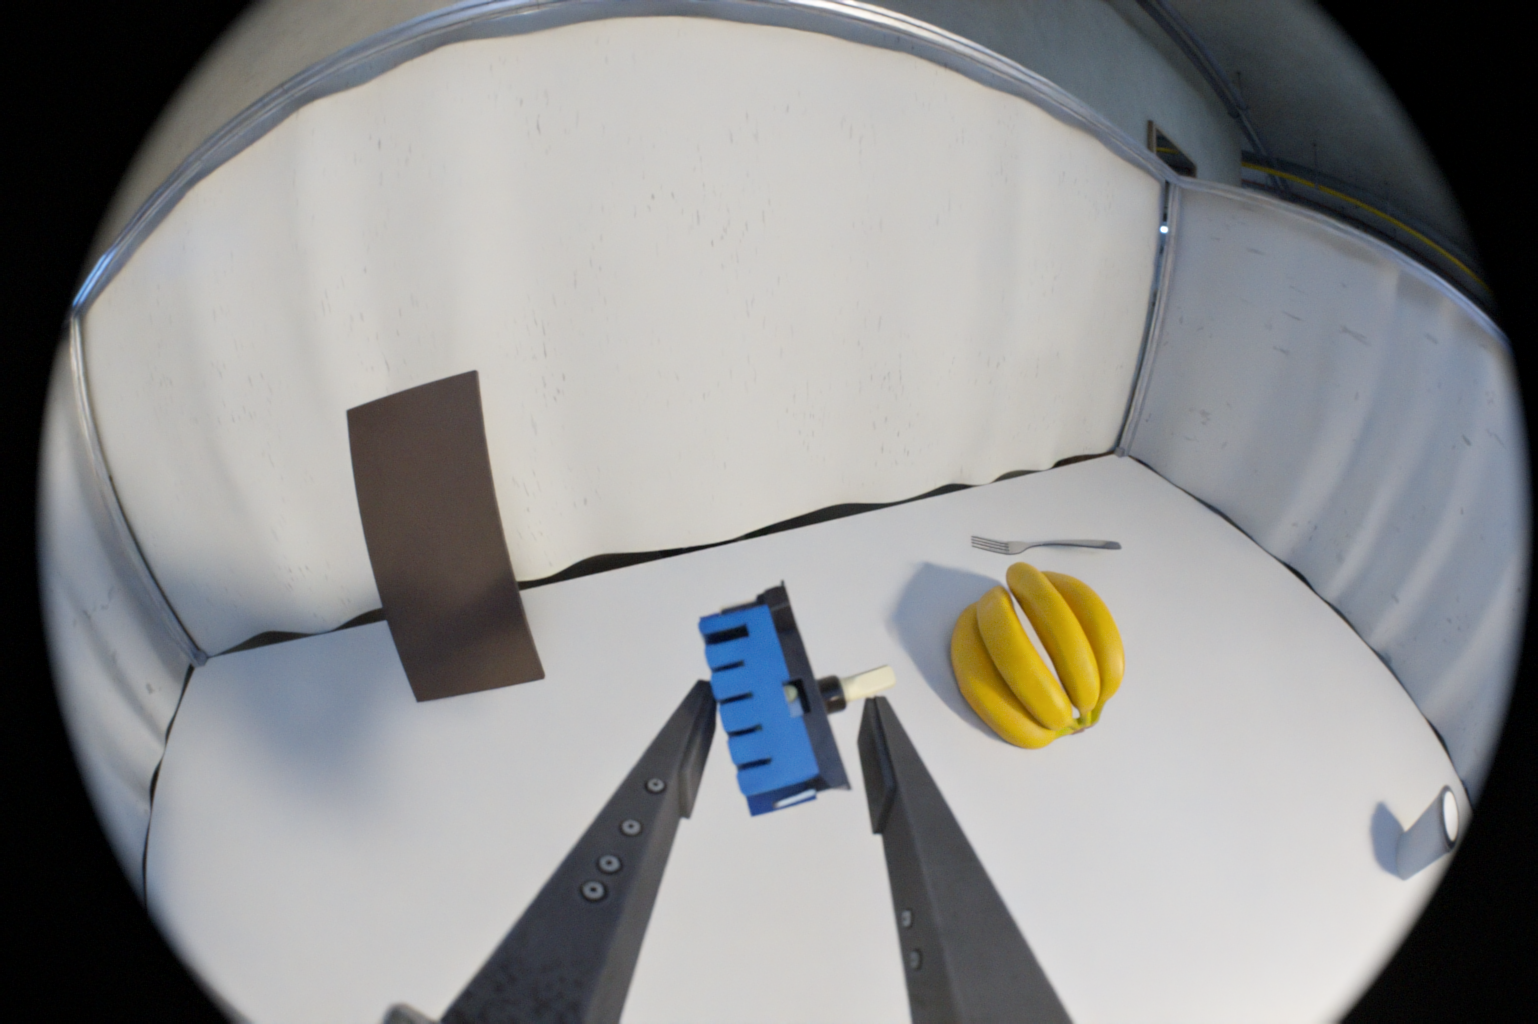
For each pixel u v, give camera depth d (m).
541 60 0.207
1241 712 0.284
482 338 0.325
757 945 0.196
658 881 0.056
